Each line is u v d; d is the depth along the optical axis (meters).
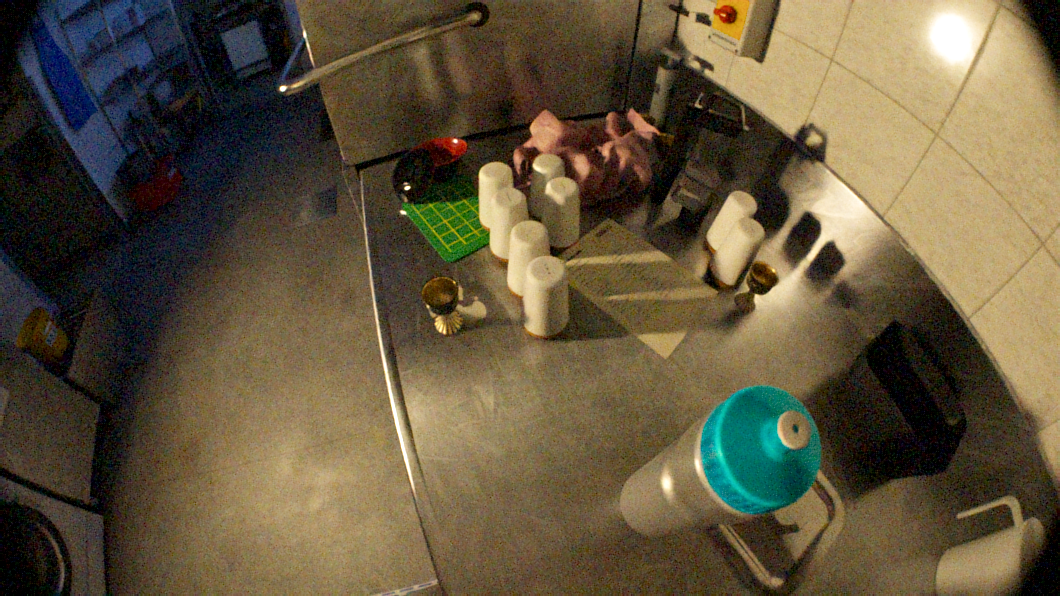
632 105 0.825
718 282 0.515
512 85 0.696
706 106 0.457
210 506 1.020
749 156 0.632
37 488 0.568
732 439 0.165
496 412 0.413
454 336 0.471
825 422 0.390
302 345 1.467
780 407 0.171
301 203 2.036
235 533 0.979
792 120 0.525
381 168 0.693
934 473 0.257
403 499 1.126
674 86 0.675
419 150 0.598
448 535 0.332
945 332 0.336
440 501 0.353
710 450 0.171
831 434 0.379
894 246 0.399
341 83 0.564
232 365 1.390
